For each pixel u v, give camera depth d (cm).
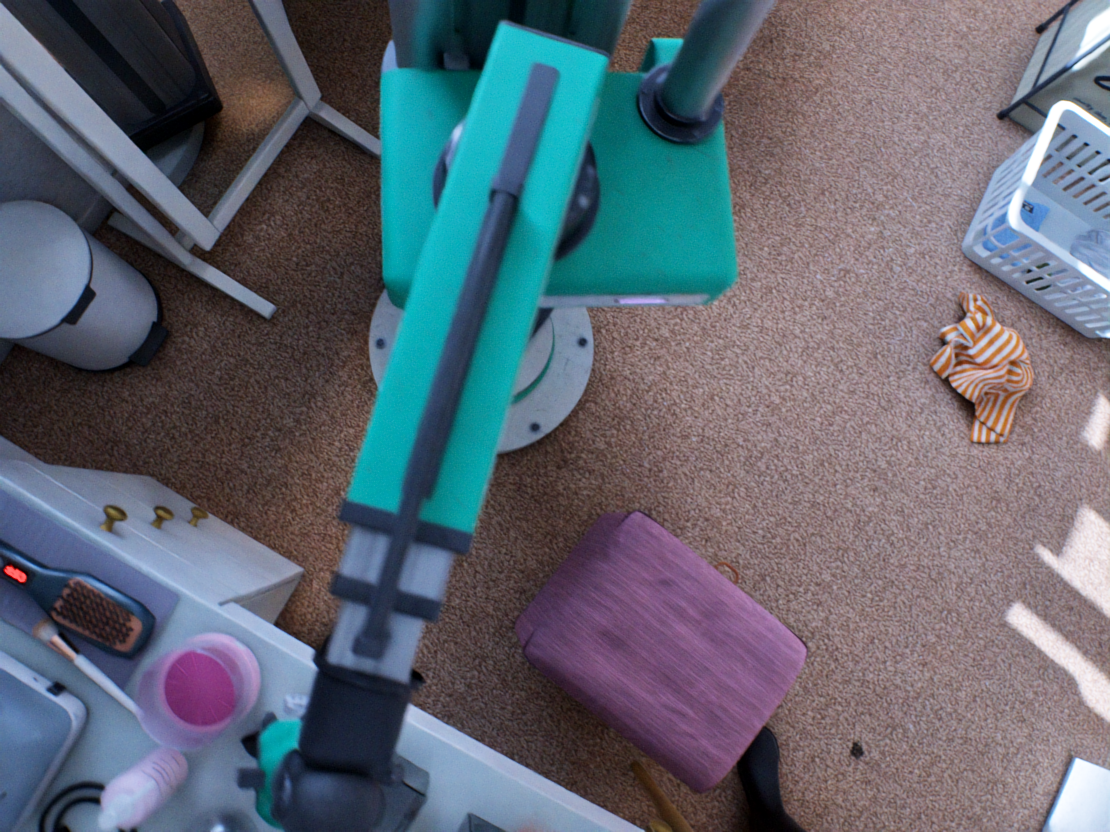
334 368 167.1
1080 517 184.6
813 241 185.4
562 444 171.0
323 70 176.1
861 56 194.7
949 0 201.0
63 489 102.0
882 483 179.1
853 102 192.4
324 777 52.9
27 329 125.5
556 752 161.8
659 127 76.6
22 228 125.7
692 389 176.4
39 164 138.8
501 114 59.0
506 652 163.4
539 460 169.9
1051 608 180.3
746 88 189.0
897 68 195.6
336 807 51.8
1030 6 204.5
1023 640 178.3
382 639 50.4
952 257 189.8
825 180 188.2
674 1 190.0
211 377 163.6
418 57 77.3
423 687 160.3
